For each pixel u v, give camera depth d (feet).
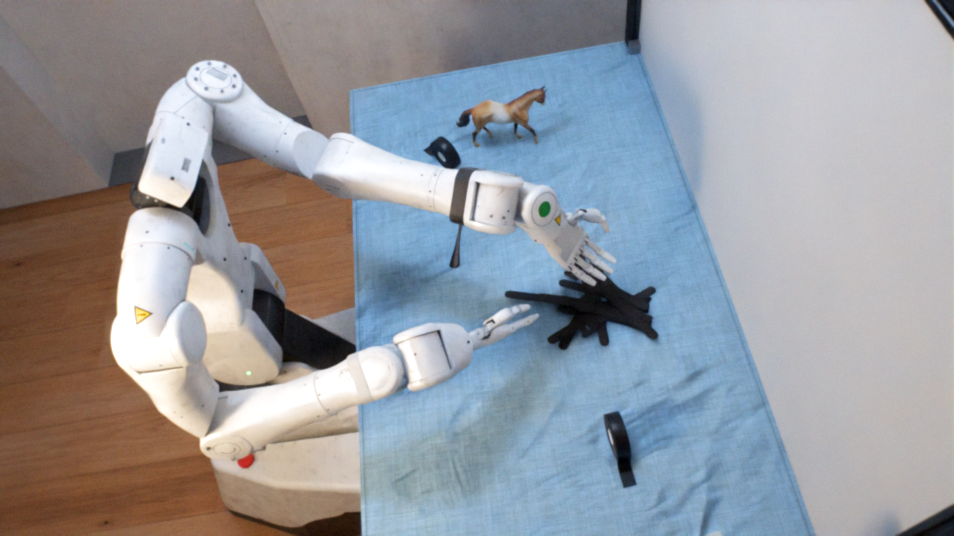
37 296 8.517
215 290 4.121
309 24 7.688
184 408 3.534
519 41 8.278
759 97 3.637
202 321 3.432
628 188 5.282
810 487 3.819
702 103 4.597
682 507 4.021
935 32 2.150
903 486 2.809
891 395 2.795
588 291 4.815
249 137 4.061
